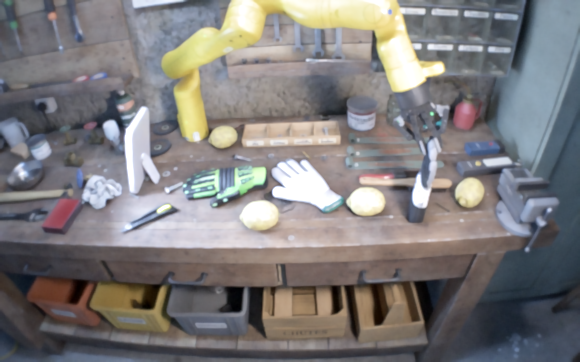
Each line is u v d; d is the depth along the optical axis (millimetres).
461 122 1244
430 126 750
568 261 1353
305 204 999
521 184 824
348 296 1480
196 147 1252
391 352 1345
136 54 1242
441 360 1424
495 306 1599
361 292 1481
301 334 1308
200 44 900
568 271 1416
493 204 948
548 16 886
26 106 1365
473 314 1582
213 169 1096
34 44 1146
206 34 882
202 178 1073
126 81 1189
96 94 1343
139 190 1083
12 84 1245
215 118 1415
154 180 1099
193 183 1050
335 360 1476
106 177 1146
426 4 944
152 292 1529
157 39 1211
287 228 934
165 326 1354
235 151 1218
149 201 1041
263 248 890
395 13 670
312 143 1215
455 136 1224
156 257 930
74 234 942
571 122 921
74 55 1182
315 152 1188
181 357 1510
